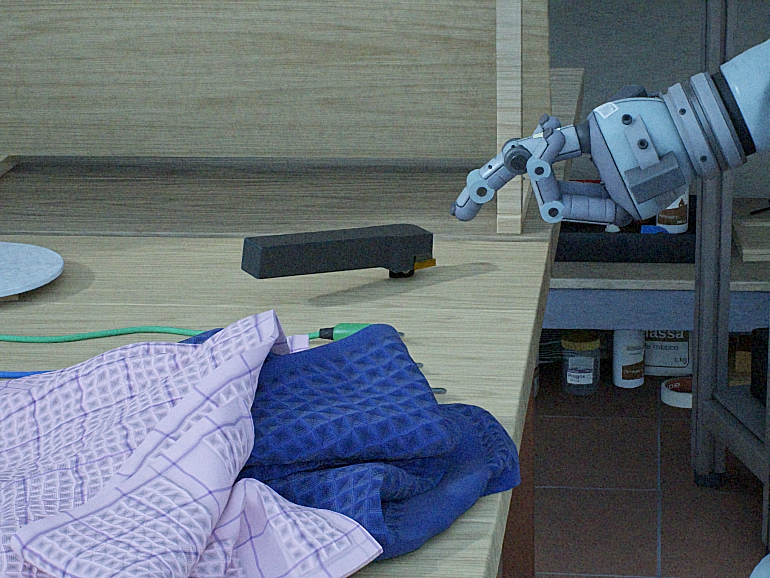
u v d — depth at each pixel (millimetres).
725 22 2740
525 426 1892
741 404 2838
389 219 1339
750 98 1135
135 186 1447
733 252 3249
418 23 1361
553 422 3210
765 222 3352
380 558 806
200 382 835
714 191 2801
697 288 2867
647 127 1148
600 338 3544
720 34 2738
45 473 847
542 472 3007
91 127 1470
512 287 1181
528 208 1359
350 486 823
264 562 795
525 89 1397
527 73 1385
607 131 1151
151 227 1334
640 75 3607
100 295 1185
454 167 1480
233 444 811
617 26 3586
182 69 1416
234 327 895
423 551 822
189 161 1520
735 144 1144
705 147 1143
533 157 1161
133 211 1377
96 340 1102
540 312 1171
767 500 2661
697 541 2751
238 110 1441
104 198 1414
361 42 1379
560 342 3529
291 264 1143
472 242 1279
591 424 3198
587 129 1161
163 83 1428
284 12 1365
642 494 2916
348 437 845
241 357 844
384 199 1392
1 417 934
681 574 2651
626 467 3018
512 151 1161
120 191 1433
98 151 1489
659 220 3353
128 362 926
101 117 1461
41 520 775
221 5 1366
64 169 1504
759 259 3193
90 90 1441
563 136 1154
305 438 841
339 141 1455
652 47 3589
